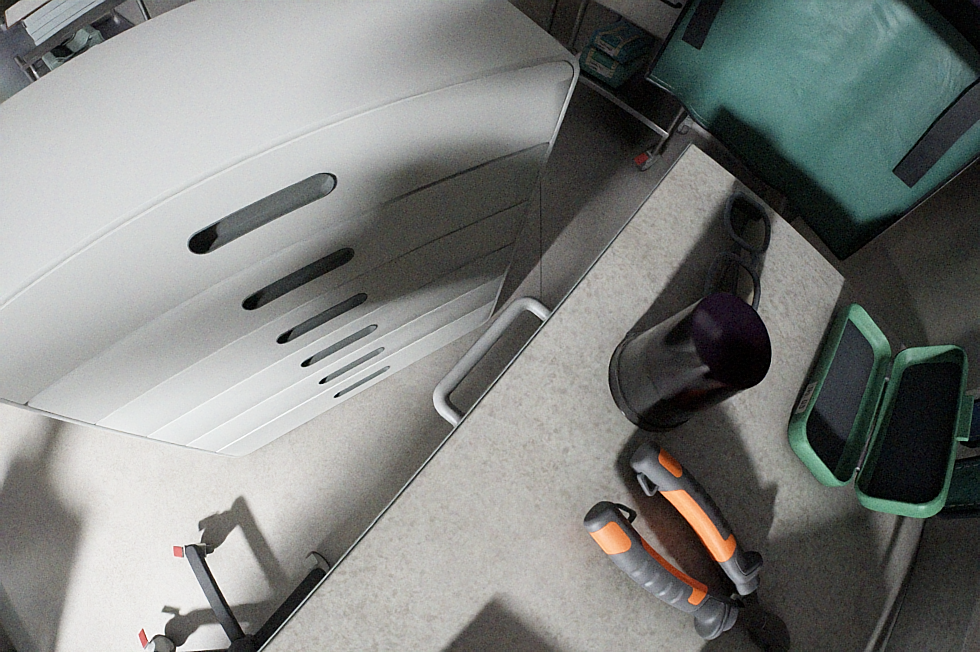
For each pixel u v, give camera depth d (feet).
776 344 0.932
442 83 1.194
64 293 0.905
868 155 1.527
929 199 1.669
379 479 3.412
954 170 1.181
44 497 2.716
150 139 0.970
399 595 0.639
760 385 0.884
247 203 1.155
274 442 3.369
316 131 1.089
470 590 0.659
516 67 1.292
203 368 1.762
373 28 1.254
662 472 0.682
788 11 1.347
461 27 1.314
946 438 0.661
